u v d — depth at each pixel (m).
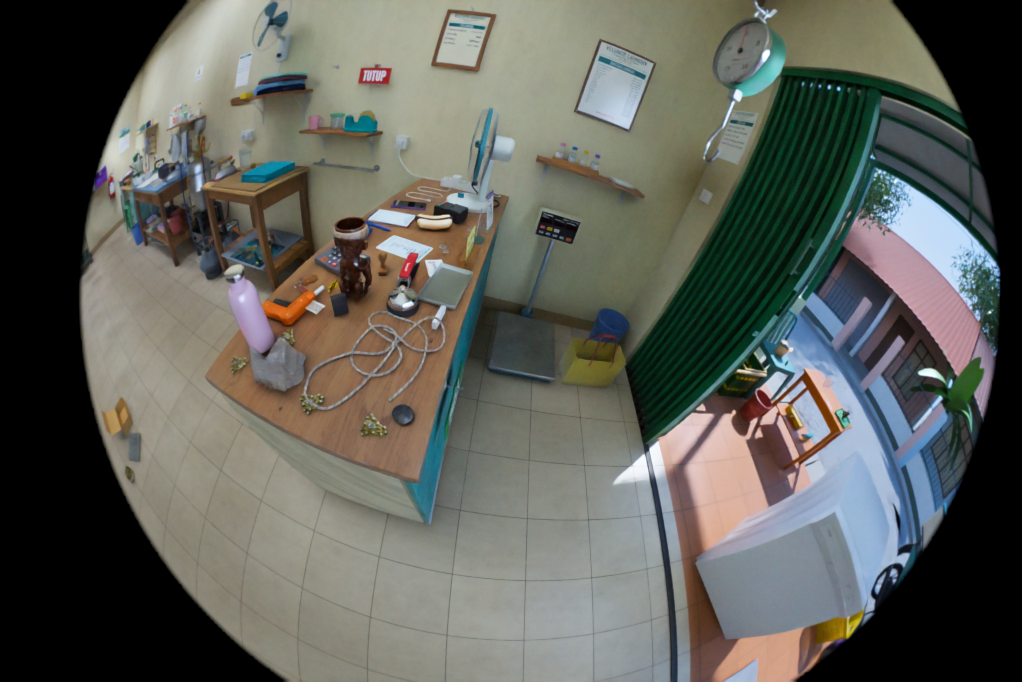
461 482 1.046
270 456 0.731
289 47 0.790
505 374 1.621
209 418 0.628
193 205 0.974
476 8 0.899
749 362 2.034
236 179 0.961
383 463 0.353
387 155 1.381
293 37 0.753
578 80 1.163
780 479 1.343
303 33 0.763
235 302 0.302
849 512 0.328
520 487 1.105
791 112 0.757
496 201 1.417
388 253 0.792
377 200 1.548
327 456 0.355
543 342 1.806
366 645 0.279
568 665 0.403
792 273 0.749
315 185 1.440
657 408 1.454
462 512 0.935
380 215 0.949
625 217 1.629
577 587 0.750
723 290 1.180
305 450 0.366
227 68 0.643
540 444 1.319
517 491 1.085
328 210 1.561
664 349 1.570
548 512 1.034
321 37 0.829
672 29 0.923
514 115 1.285
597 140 1.360
